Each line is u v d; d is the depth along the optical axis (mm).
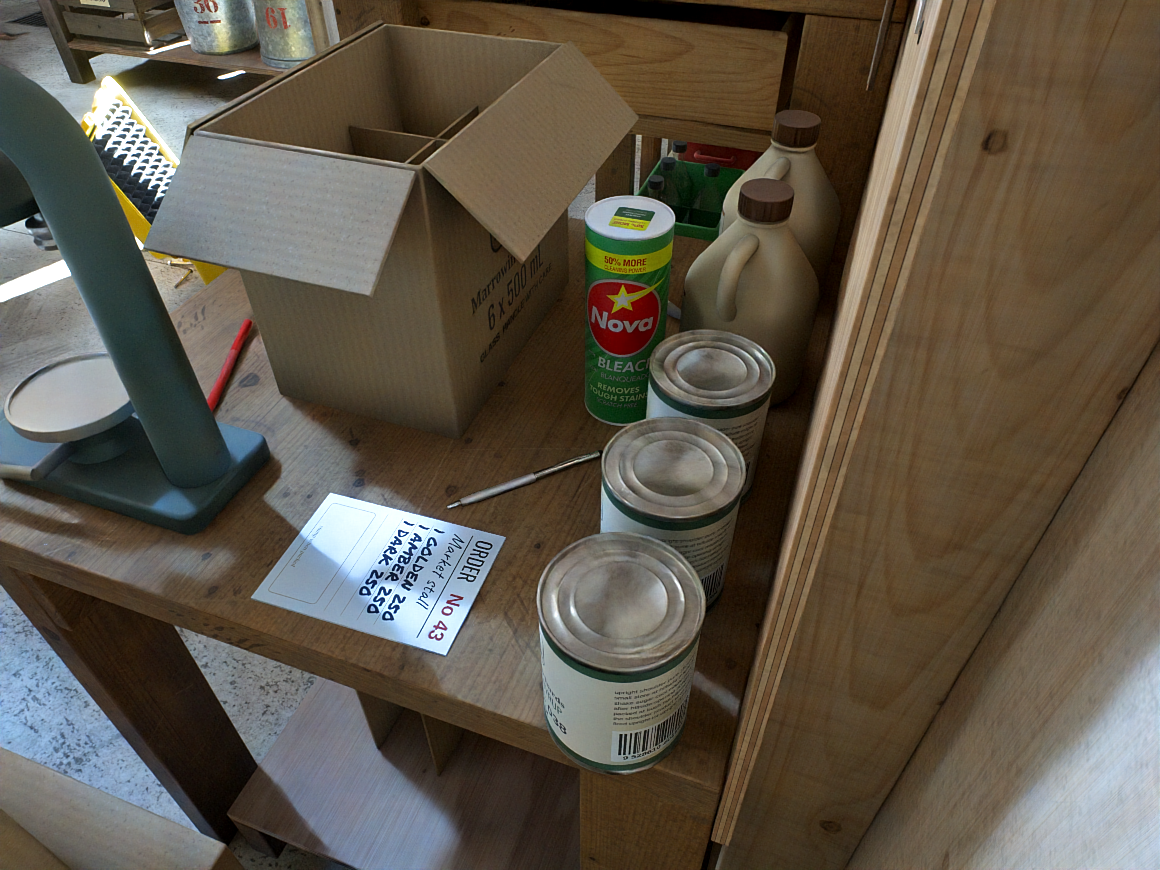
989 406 310
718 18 1146
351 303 615
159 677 832
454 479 642
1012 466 324
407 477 644
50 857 480
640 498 476
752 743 413
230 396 720
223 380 726
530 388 726
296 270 511
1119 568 262
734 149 1946
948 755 404
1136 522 258
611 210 602
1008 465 324
